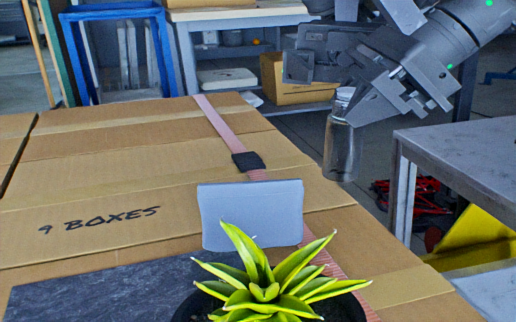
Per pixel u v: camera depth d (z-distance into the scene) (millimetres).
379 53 403
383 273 499
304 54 505
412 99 394
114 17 2241
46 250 560
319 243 313
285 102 2875
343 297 323
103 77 4659
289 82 536
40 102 3829
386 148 2641
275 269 300
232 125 988
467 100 1426
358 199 2074
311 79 489
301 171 753
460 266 1407
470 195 798
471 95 1422
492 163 832
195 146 876
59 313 453
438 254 1374
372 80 364
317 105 2854
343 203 647
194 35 5279
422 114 404
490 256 1430
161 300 467
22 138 949
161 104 1159
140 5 2831
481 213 1358
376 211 1969
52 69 5147
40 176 767
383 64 387
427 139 954
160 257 540
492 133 975
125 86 3123
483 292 1025
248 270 287
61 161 826
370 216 612
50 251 558
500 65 4607
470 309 444
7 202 681
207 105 1126
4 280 506
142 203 667
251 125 984
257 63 5121
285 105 2877
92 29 4918
